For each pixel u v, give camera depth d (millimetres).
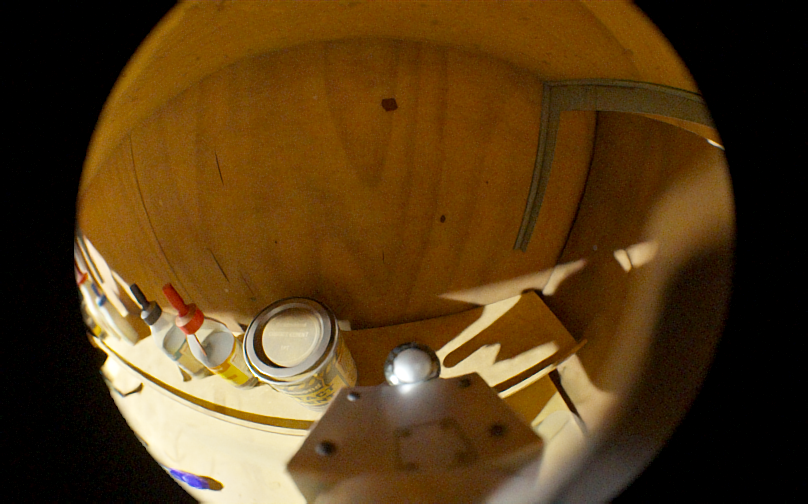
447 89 116
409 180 149
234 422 84
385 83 106
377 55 93
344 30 69
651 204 95
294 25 50
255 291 169
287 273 168
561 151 161
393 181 147
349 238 164
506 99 125
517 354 192
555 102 120
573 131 149
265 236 143
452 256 201
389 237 173
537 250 235
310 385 99
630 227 129
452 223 179
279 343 114
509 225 198
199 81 56
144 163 59
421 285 213
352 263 178
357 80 101
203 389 104
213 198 112
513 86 118
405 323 245
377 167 139
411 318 243
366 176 140
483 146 145
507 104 127
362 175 139
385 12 55
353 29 70
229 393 118
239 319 185
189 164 88
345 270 181
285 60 78
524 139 148
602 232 174
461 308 257
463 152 145
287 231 147
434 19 61
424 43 92
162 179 79
